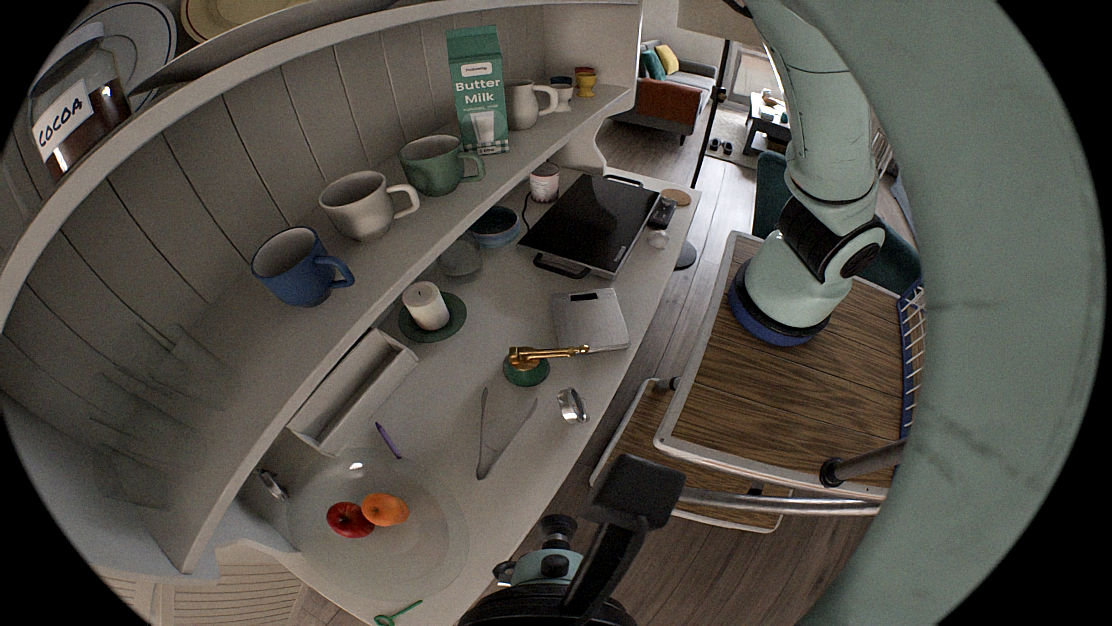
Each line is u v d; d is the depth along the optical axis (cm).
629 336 70.2
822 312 39.5
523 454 55.0
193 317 33.1
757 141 273.6
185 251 29.7
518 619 7.1
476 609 8.1
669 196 100.2
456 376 65.1
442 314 69.2
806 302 38.8
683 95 234.0
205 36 16.0
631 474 9.4
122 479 15.2
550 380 64.4
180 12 10.8
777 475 33.4
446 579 38.3
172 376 27.5
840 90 14.1
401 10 19.8
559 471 52.8
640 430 115.2
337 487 48.7
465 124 48.9
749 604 67.1
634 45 69.4
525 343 69.8
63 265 12.1
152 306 26.4
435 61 52.8
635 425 116.6
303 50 15.6
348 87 41.3
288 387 28.4
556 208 91.0
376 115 49.1
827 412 38.0
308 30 16.2
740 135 301.8
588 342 67.2
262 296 36.1
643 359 149.6
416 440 56.3
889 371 40.4
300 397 28.7
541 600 8.1
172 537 13.0
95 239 16.3
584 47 75.1
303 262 29.4
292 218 44.3
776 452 35.4
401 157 41.2
